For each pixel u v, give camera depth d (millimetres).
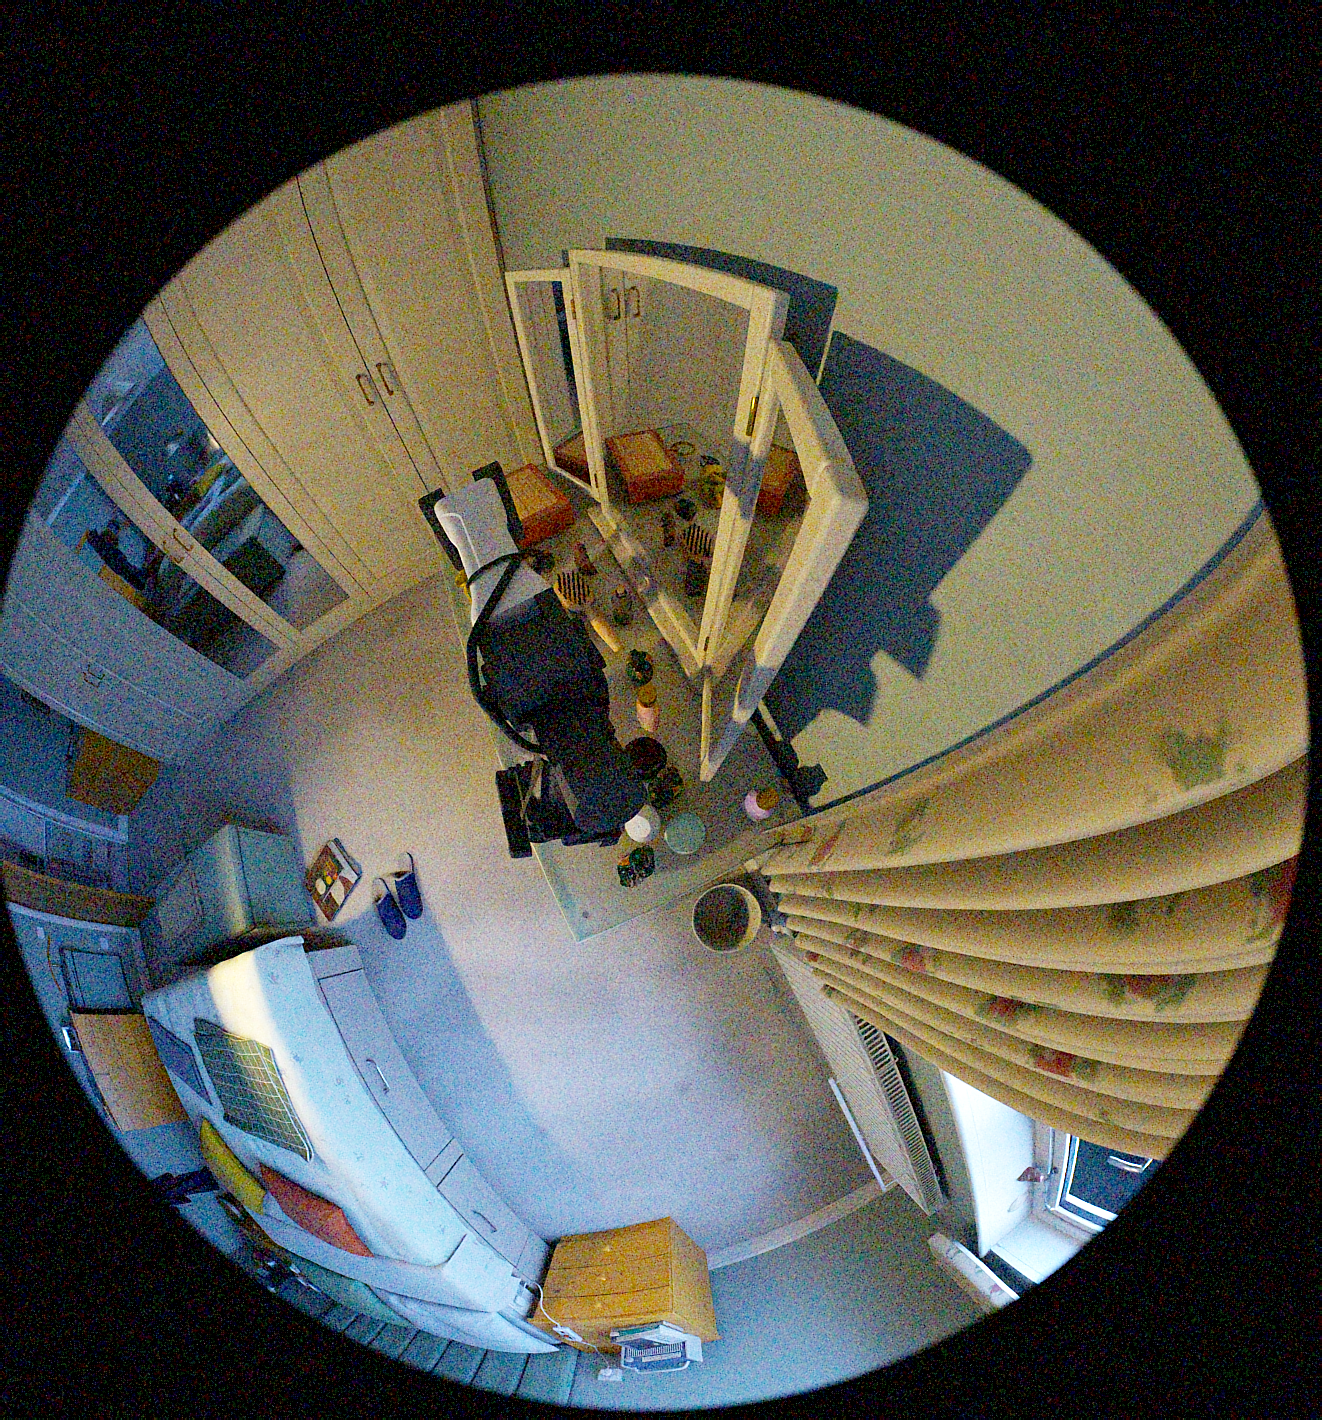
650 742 704
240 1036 586
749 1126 1081
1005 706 245
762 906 1349
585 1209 938
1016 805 154
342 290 412
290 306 337
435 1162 810
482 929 1333
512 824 379
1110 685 105
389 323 630
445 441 1182
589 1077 1166
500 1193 949
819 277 158
